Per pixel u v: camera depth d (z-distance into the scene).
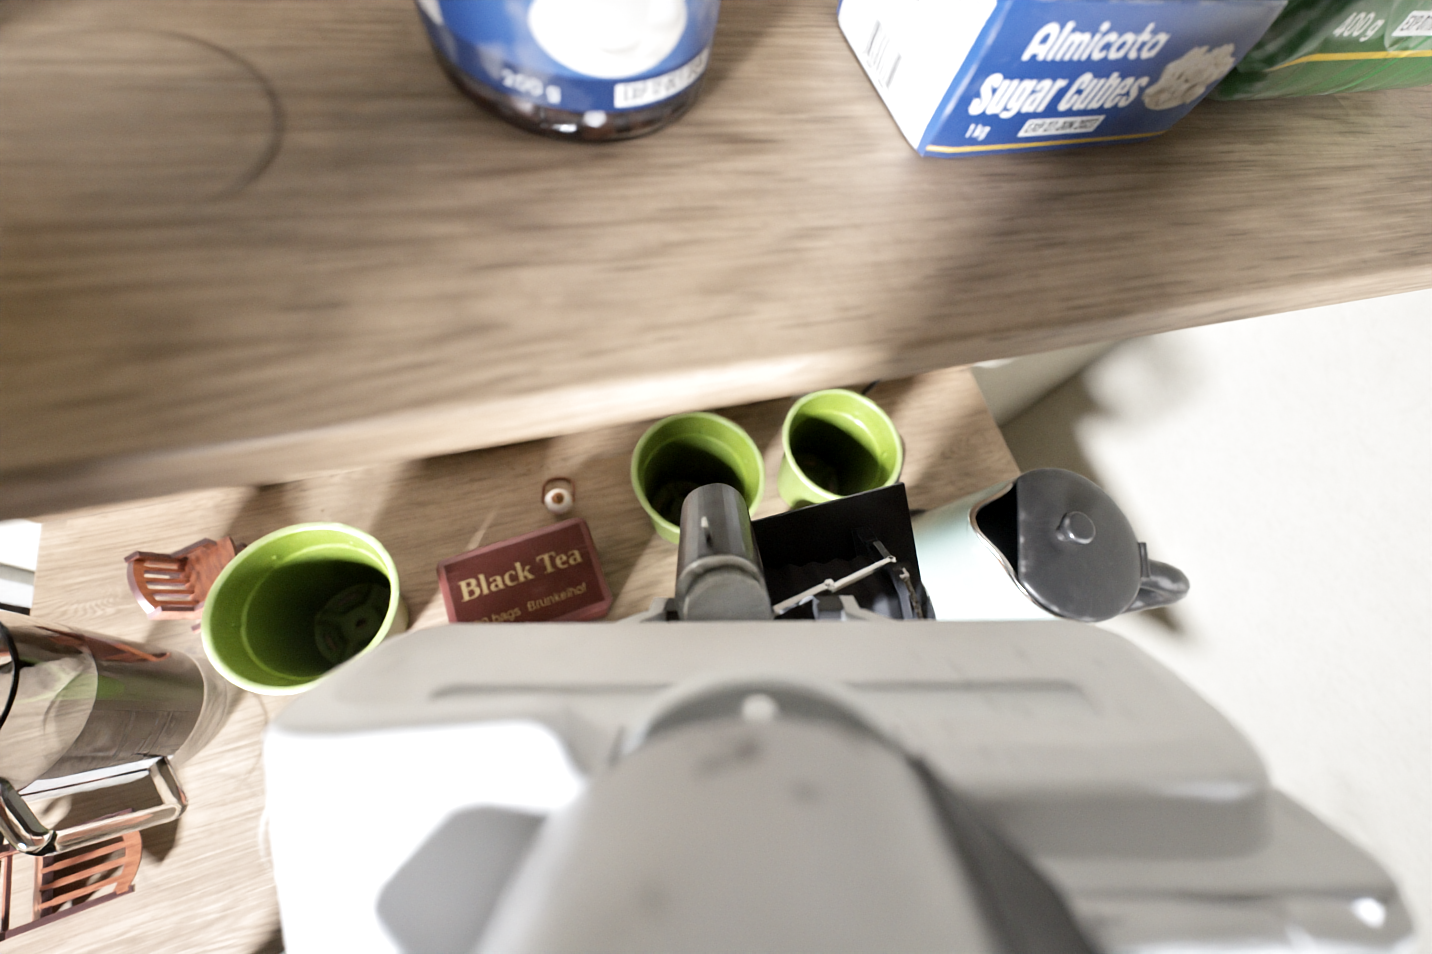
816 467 0.650
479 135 0.157
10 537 0.506
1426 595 0.611
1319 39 0.206
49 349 0.113
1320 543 0.689
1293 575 0.721
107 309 0.118
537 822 0.097
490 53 0.138
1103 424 0.927
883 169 0.187
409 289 0.134
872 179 0.184
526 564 0.488
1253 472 0.741
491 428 0.135
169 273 0.124
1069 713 0.120
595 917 0.053
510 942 0.058
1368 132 0.271
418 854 0.098
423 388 0.126
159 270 0.124
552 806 0.097
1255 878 0.092
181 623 0.473
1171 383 0.816
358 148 0.147
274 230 0.133
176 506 0.506
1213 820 0.095
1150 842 0.096
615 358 0.139
